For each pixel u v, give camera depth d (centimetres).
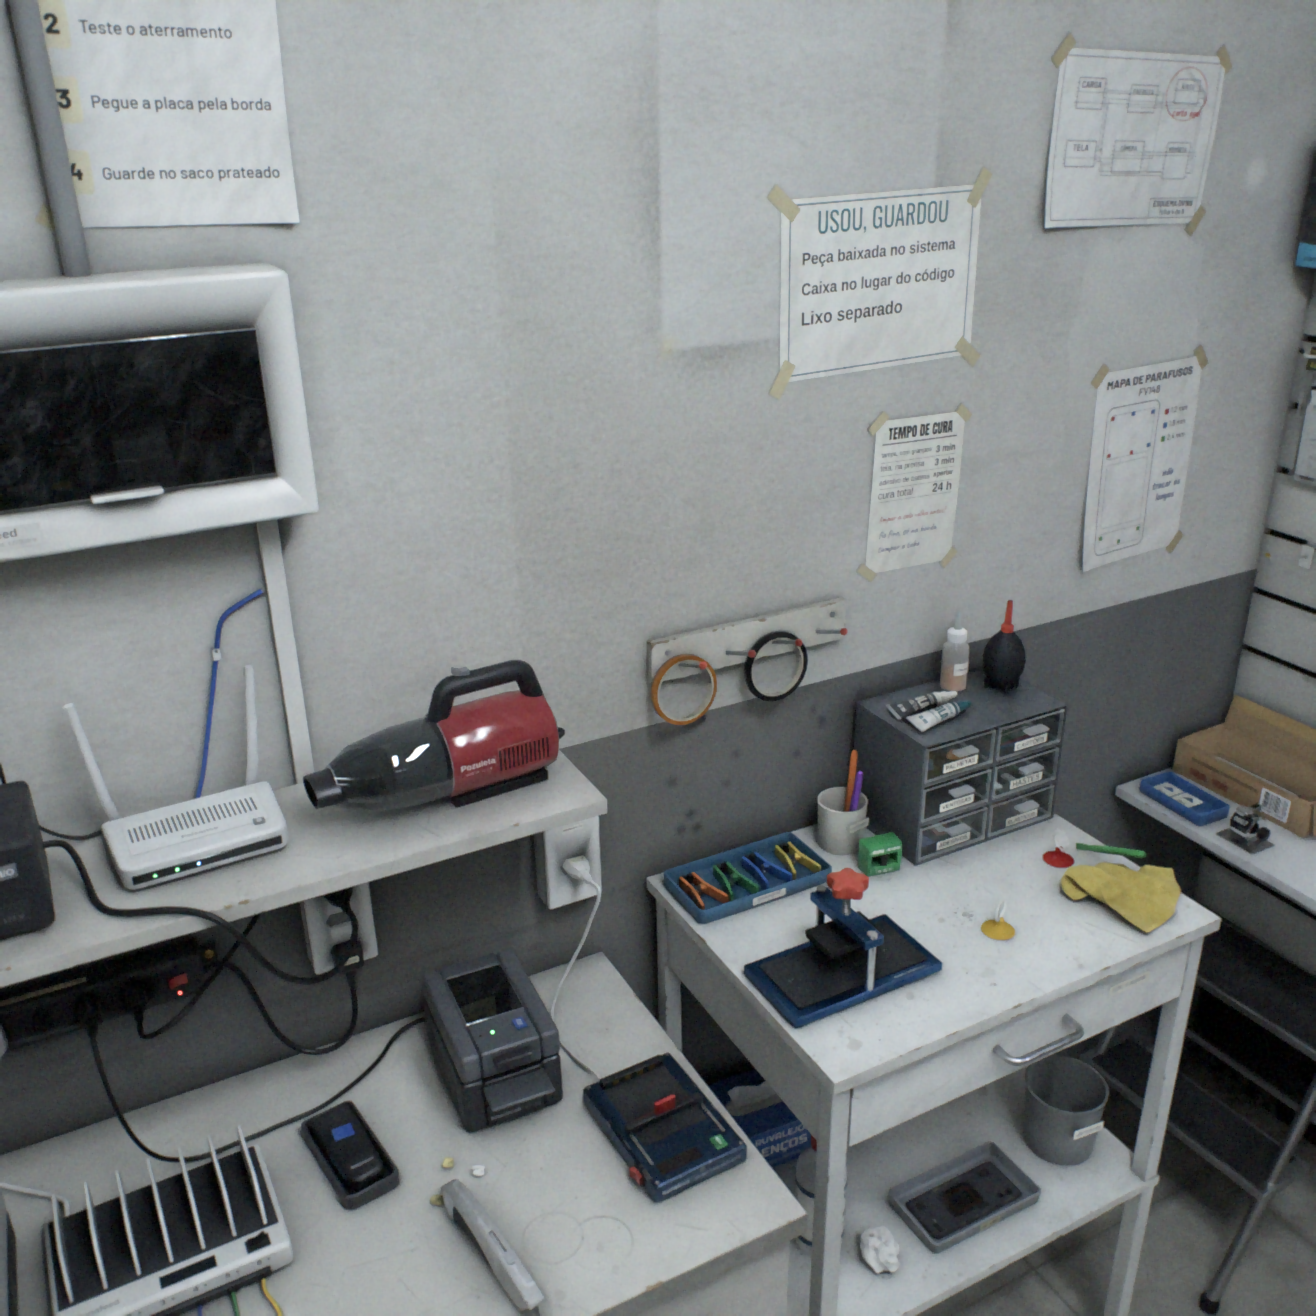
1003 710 169.2
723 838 172.0
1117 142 160.9
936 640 177.9
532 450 137.5
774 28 133.3
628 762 159.4
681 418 145.0
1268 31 166.5
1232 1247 197.9
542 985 161.8
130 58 106.6
